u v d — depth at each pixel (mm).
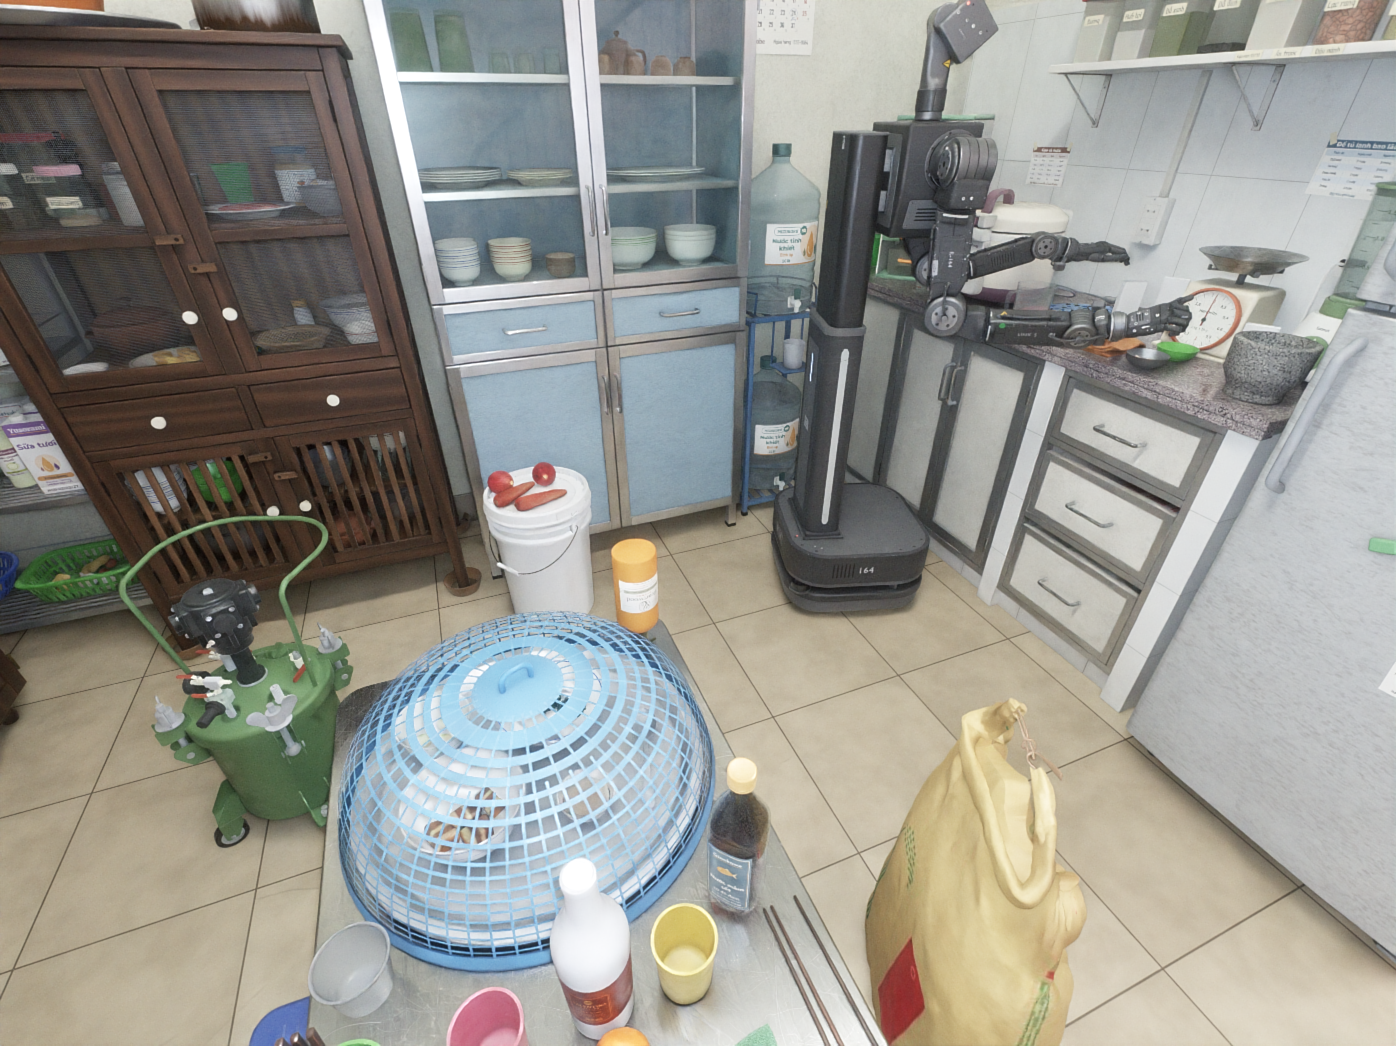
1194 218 1779
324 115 1408
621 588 1141
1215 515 1376
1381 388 995
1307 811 1210
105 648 1925
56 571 1934
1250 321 1488
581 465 2086
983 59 2299
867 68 2221
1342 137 1466
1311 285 1572
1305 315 1485
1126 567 1595
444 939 794
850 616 2033
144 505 1666
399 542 1975
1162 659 1433
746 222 1879
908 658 1875
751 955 798
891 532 1987
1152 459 1481
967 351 1939
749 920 833
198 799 1498
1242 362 1287
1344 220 1492
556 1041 725
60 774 1557
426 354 2157
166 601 1801
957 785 899
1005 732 902
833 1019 742
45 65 1221
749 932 821
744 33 1634
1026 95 2173
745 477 2446
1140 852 1382
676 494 2284
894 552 1898
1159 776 1539
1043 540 1816
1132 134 1884
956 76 2351
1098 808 1469
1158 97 1801
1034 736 1639
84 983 1181
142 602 1867
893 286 2204
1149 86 1816
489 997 693
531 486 1882
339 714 1122
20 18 1162
